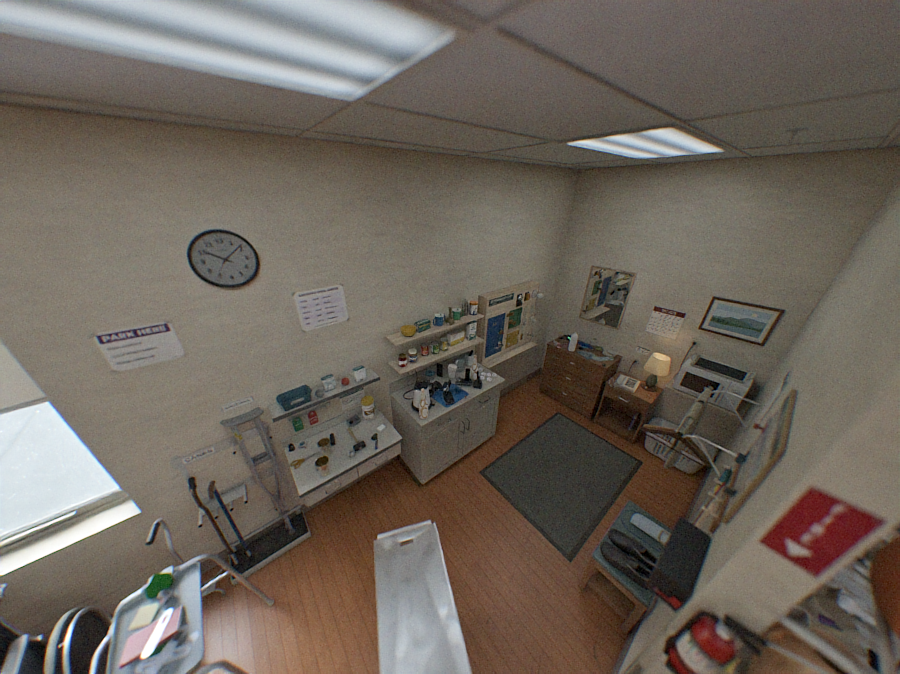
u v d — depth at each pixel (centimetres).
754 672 103.7
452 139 158.1
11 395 130.5
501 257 292.9
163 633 118.7
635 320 319.1
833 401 80.3
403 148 188.1
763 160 216.7
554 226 331.8
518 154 213.2
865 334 85.3
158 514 177.6
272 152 148.7
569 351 349.4
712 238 251.0
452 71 72.6
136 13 49.2
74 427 139.5
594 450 312.5
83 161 113.3
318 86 81.5
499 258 291.5
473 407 270.4
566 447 316.2
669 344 299.6
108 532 164.4
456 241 247.9
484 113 109.0
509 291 302.1
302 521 239.7
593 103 97.0
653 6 47.7
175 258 140.2
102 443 148.4
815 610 125.5
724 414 279.2
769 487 91.4
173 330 149.6
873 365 69.0
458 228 244.1
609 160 245.6
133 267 132.4
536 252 328.2
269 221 158.7
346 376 227.5
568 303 377.8
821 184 199.6
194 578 138.7
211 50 61.6
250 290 164.9
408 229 214.5
